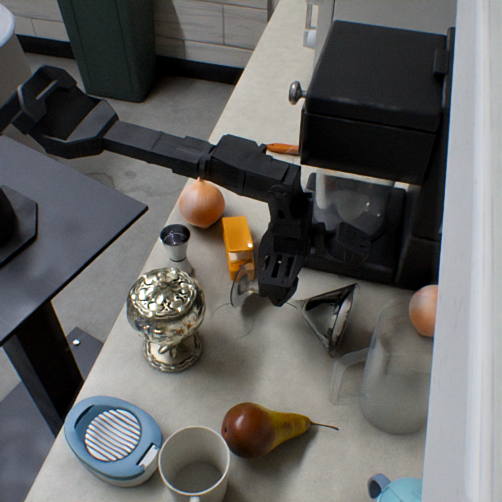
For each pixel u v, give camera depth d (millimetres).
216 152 717
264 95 1272
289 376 820
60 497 707
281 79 1314
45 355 1294
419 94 709
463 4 188
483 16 148
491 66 132
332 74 738
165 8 2689
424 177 763
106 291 2045
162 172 2460
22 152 1185
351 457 743
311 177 1041
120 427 738
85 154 742
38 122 716
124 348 848
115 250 2171
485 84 127
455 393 87
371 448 751
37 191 1109
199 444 704
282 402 793
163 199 2352
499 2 153
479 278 92
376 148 740
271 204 709
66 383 1418
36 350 1257
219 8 2618
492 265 93
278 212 717
